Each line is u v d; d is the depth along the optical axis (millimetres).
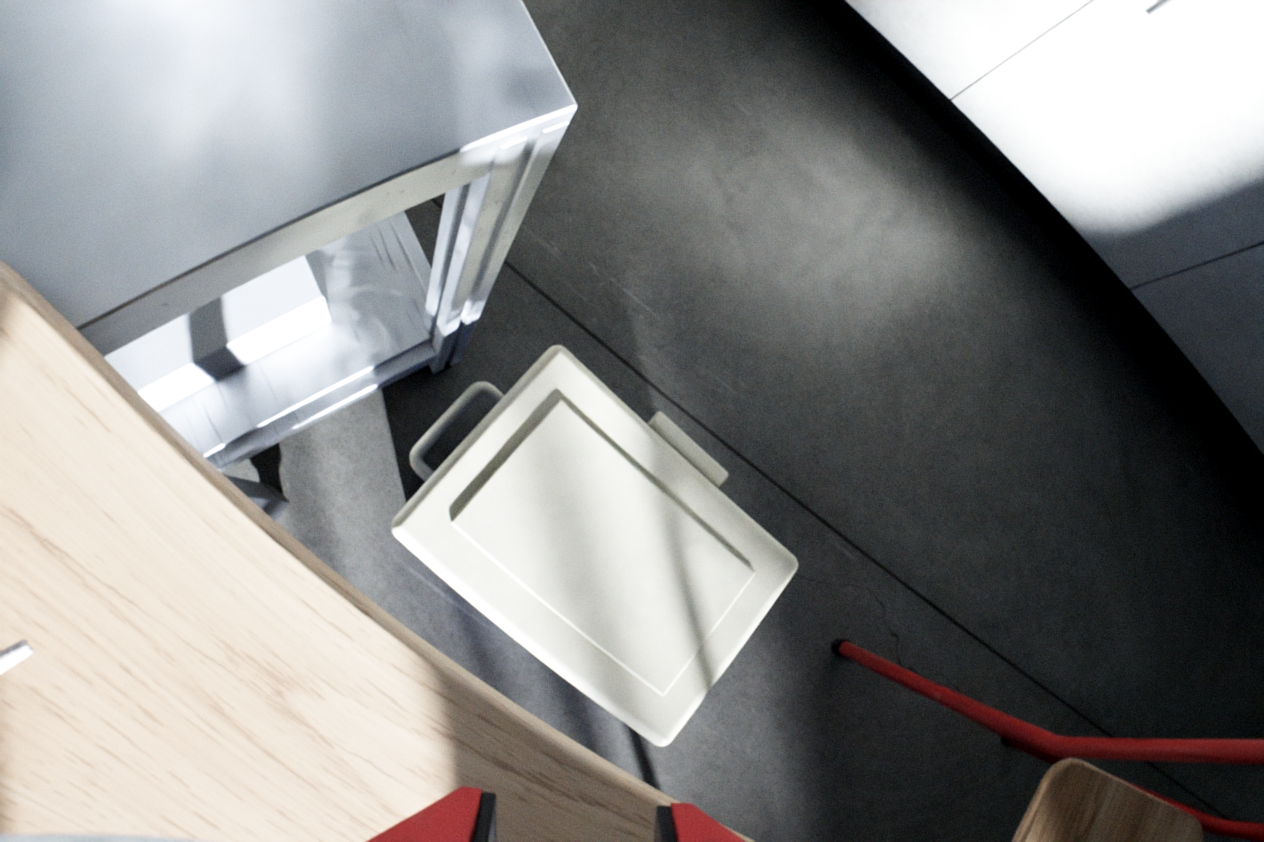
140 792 191
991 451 1309
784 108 1286
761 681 1049
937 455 1259
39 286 246
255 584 225
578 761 258
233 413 715
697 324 1132
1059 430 1389
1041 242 1478
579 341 1053
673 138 1184
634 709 707
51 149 257
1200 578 1493
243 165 296
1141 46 997
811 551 1127
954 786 1136
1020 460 1333
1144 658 1373
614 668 710
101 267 260
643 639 725
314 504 859
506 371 1002
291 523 841
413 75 339
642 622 728
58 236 253
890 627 1153
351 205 325
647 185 1148
